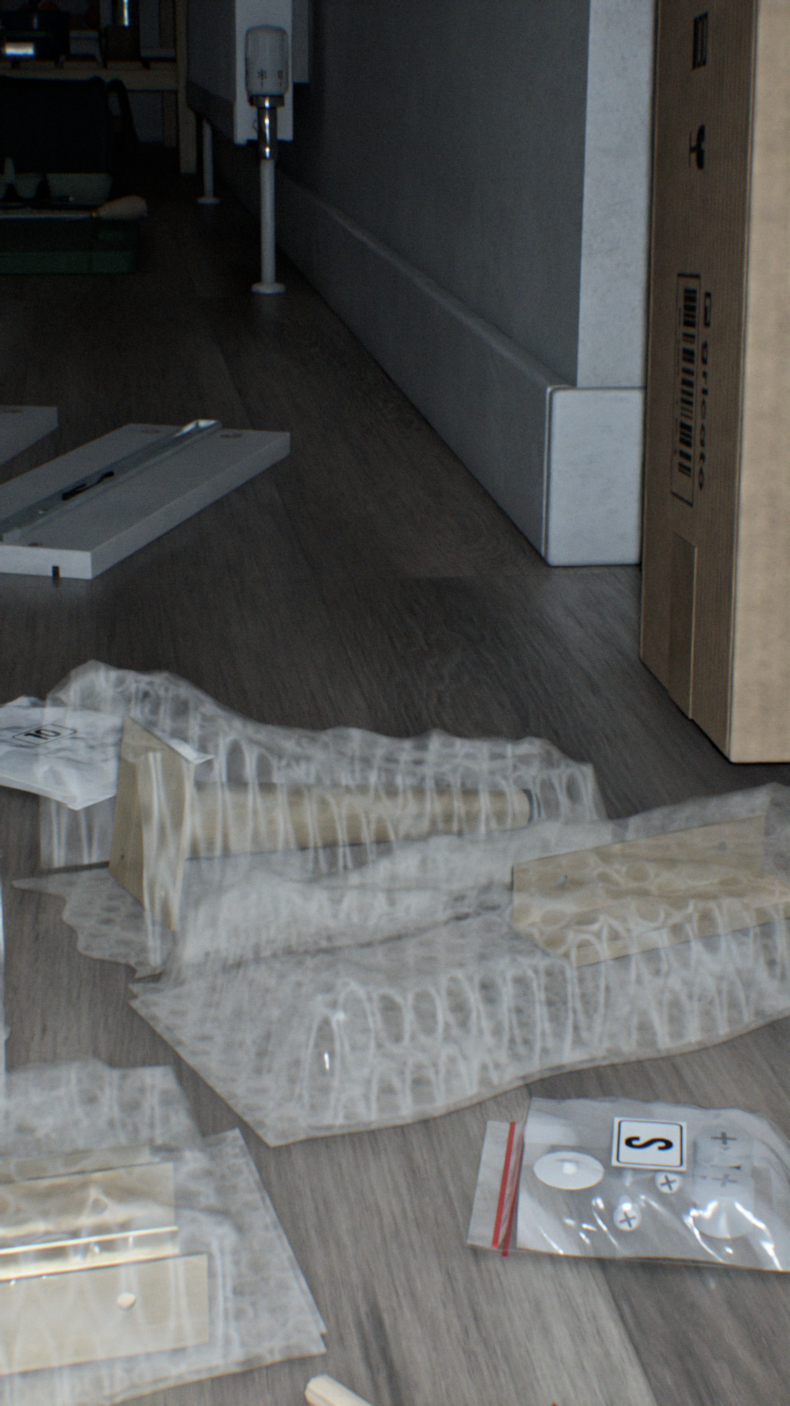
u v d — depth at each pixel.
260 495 1.332
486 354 1.324
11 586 1.115
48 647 1.009
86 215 3.091
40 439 1.501
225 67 2.439
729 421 0.798
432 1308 0.495
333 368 1.815
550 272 1.208
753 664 0.795
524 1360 0.476
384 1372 0.472
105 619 1.056
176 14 3.947
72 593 1.103
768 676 0.796
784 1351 0.480
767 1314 0.494
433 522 1.266
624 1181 0.545
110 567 1.156
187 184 3.772
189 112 4.004
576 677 0.971
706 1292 0.503
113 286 2.348
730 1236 0.509
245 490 1.346
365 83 1.975
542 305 1.232
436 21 1.568
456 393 1.438
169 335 1.993
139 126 4.973
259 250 2.722
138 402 1.647
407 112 1.723
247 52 2.231
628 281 1.138
